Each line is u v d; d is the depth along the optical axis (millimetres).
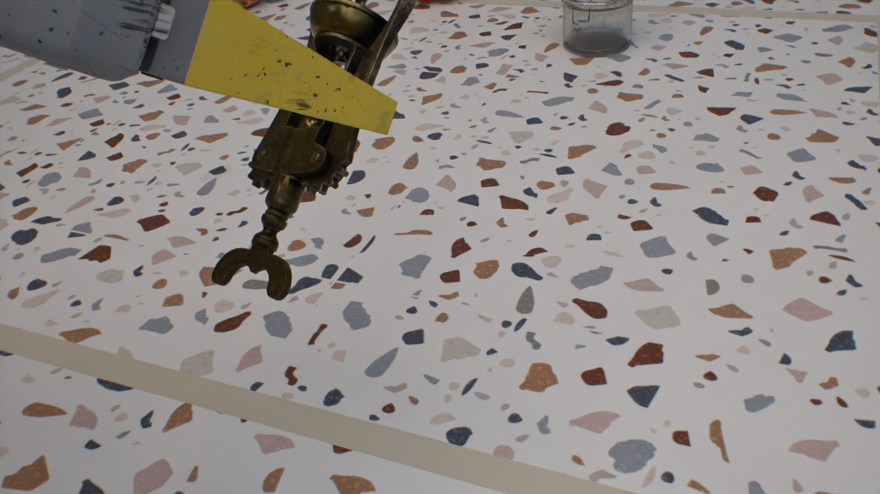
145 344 511
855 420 412
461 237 578
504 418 434
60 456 440
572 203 602
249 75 284
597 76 782
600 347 472
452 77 811
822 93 712
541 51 846
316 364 482
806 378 438
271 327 514
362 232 594
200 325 522
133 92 852
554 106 737
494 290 525
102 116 808
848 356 449
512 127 710
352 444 428
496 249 562
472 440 423
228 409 457
